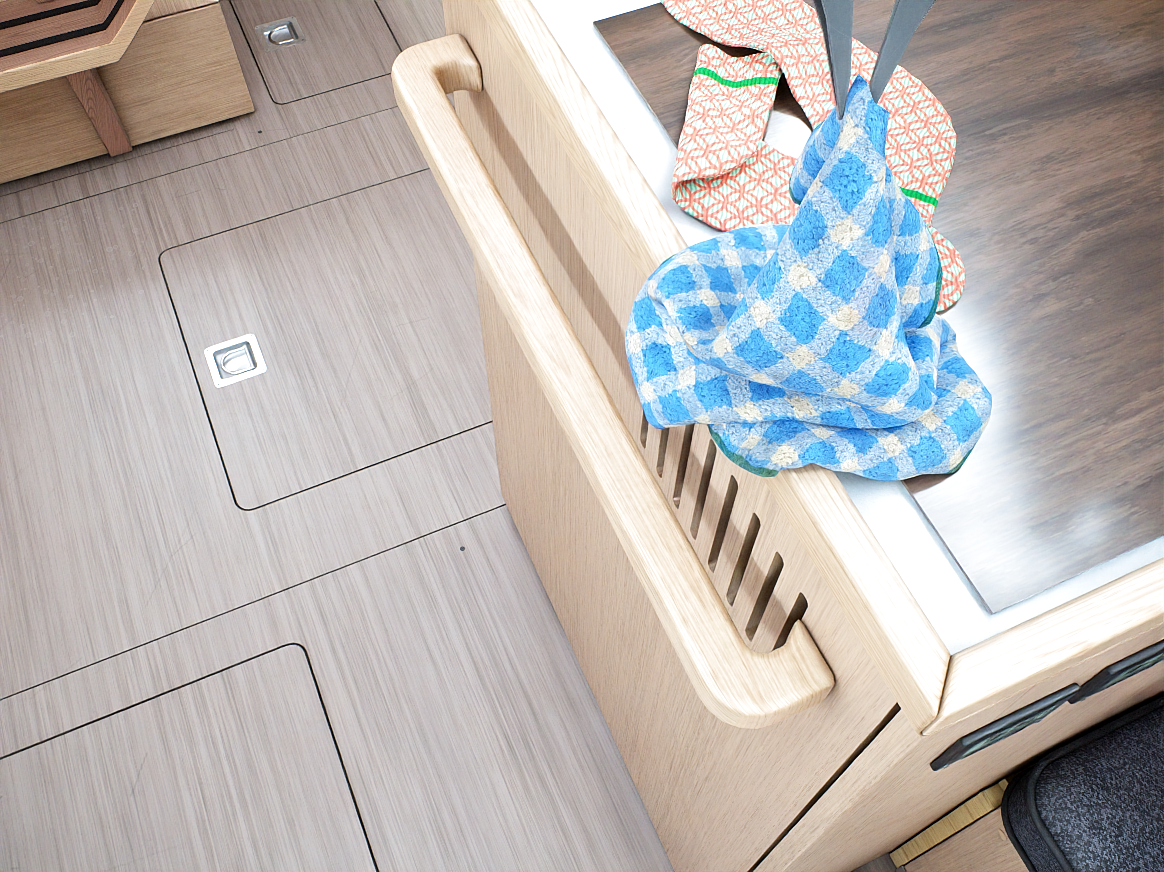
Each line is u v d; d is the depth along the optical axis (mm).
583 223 669
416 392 1615
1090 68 662
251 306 1694
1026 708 538
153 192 1815
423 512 1513
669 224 573
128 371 1629
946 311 565
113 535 1490
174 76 1775
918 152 620
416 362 1643
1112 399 538
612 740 1352
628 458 598
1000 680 448
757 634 635
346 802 1311
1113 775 888
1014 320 563
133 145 1848
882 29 679
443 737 1352
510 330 1013
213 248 1754
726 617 552
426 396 1612
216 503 1517
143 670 1392
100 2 1597
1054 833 885
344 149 1870
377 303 1700
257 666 1397
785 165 614
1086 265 582
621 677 1118
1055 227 596
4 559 1470
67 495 1521
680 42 671
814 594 527
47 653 1403
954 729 491
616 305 665
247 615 1432
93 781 1320
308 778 1325
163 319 1680
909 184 607
